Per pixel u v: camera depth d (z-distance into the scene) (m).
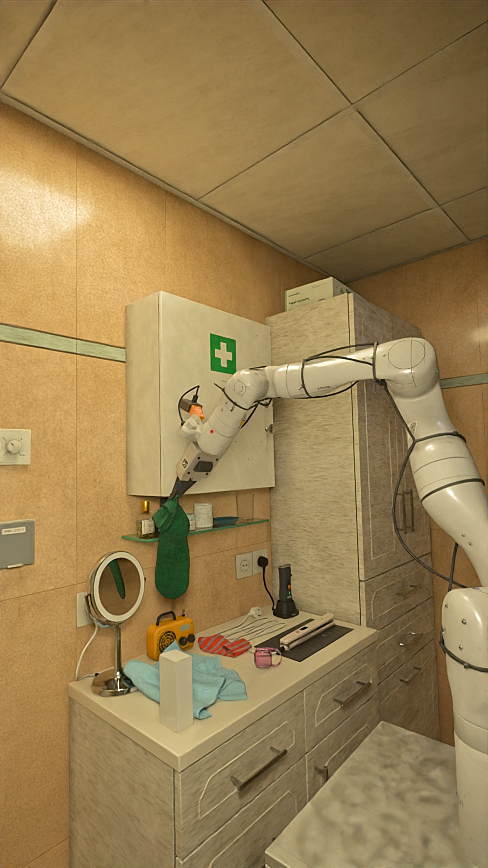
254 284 1.737
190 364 1.241
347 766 0.744
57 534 1.111
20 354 1.071
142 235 1.357
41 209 1.130
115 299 1.274
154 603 1.310
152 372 1.195
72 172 1.199
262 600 1.662
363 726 1.316
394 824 0.623
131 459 1.250
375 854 0.577
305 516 1.612
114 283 1.275
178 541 1.083
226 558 1.538
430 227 1.713
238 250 1.679
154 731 0.897
